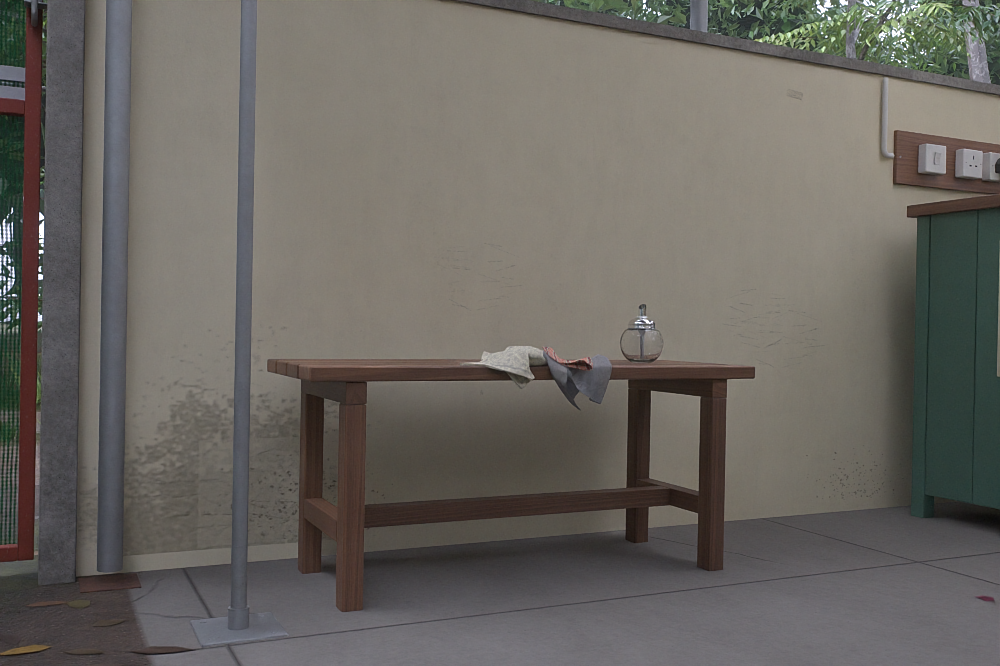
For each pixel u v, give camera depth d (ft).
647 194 8.459
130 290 6.663
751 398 8.977
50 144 6.291
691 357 8.681
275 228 7.082
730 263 8.853
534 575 6.802
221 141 6.910
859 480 9.564
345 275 7.311
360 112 7.345
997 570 7.201
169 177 6.763
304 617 5.732
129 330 6.664
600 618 5.823
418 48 7.537
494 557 7.309
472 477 7.780
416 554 7.358
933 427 9.109
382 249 7.433
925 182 9.835
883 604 6.239
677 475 8.632
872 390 9.623
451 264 7.678
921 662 5.150
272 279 7.077
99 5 6.556
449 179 7.662
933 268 9.136
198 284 6.855
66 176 6.334
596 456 8.271
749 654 5.226
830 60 9.291
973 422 8.729
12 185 6.527
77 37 6.351
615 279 8.330
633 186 8.396
